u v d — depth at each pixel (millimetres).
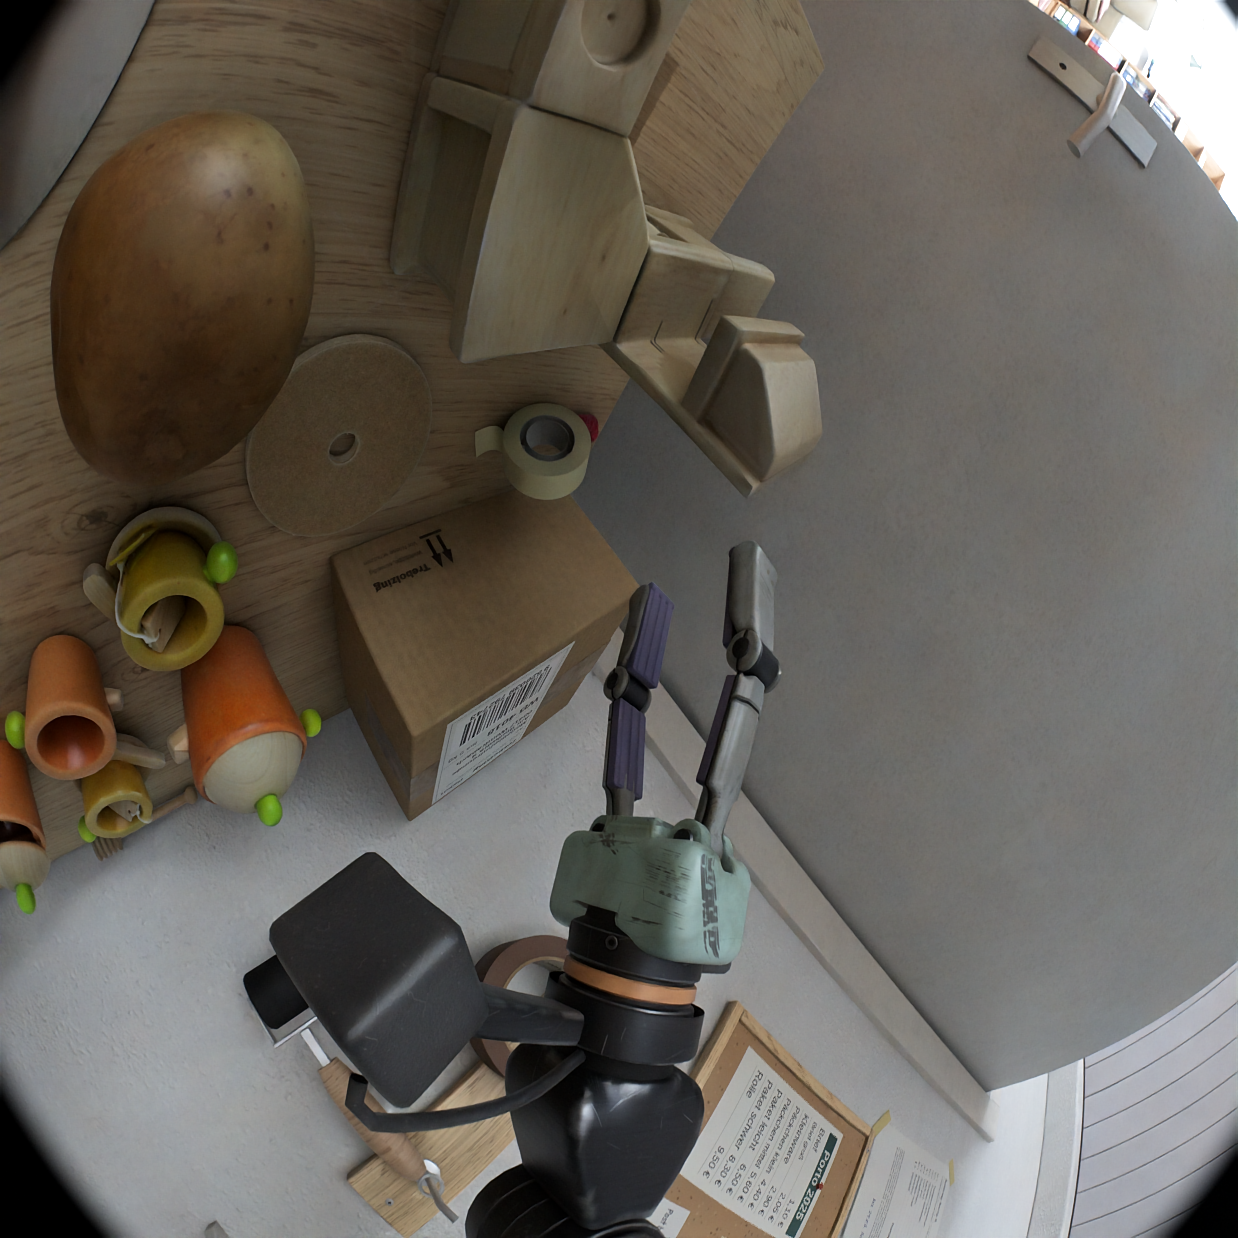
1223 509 152
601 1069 79
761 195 371
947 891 418
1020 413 288
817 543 442
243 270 58
